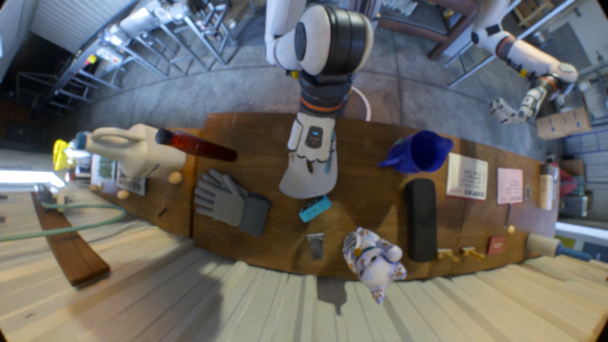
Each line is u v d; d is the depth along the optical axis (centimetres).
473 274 31.6
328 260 36.4
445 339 14.2
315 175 37.5
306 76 14.7
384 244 25.5
